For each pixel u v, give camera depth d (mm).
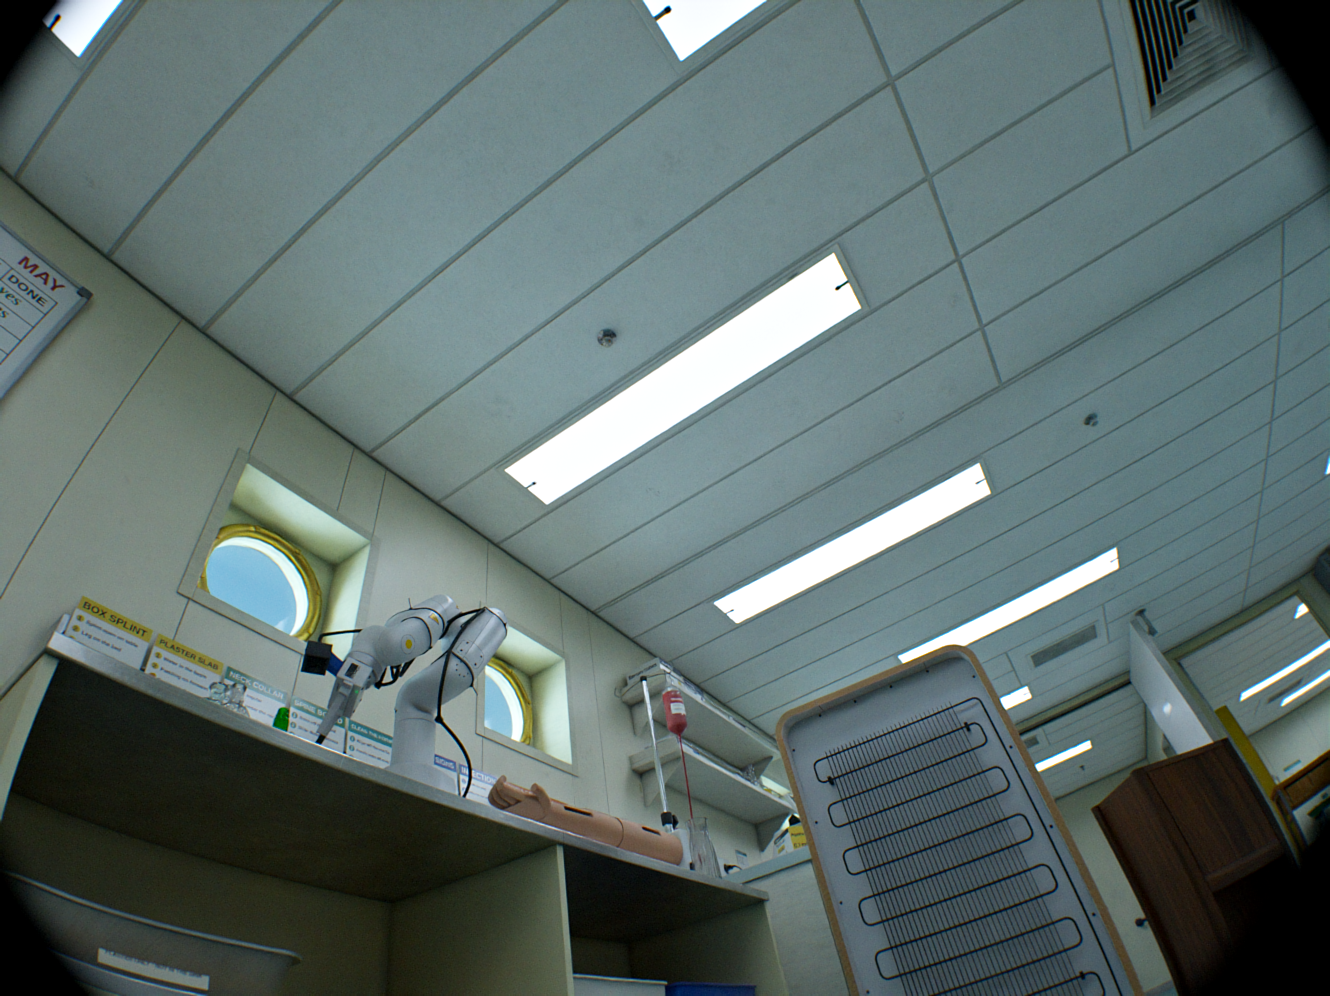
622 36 1423
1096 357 2293
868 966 1313
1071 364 2298
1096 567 3276
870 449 2435
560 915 1104
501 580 2392
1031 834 1297
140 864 963
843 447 2407
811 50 1495
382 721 1610
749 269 1869
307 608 1784
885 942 1326
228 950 694
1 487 1073
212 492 1514
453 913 1228
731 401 2183
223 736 791
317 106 1414
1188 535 3244
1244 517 3237
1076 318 2157
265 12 1263
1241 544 3430
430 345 1878
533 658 2438
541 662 2464
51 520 1138
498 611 1449
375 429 2043
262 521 1791
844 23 1461
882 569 2969
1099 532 3066
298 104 1403
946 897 1322
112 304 1498
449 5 1326
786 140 1637
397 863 1166
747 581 2871
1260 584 3846
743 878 1969
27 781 824
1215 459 2836
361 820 1013
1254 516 3251
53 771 809
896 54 1522
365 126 1464
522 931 1125
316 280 1693
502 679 2387
